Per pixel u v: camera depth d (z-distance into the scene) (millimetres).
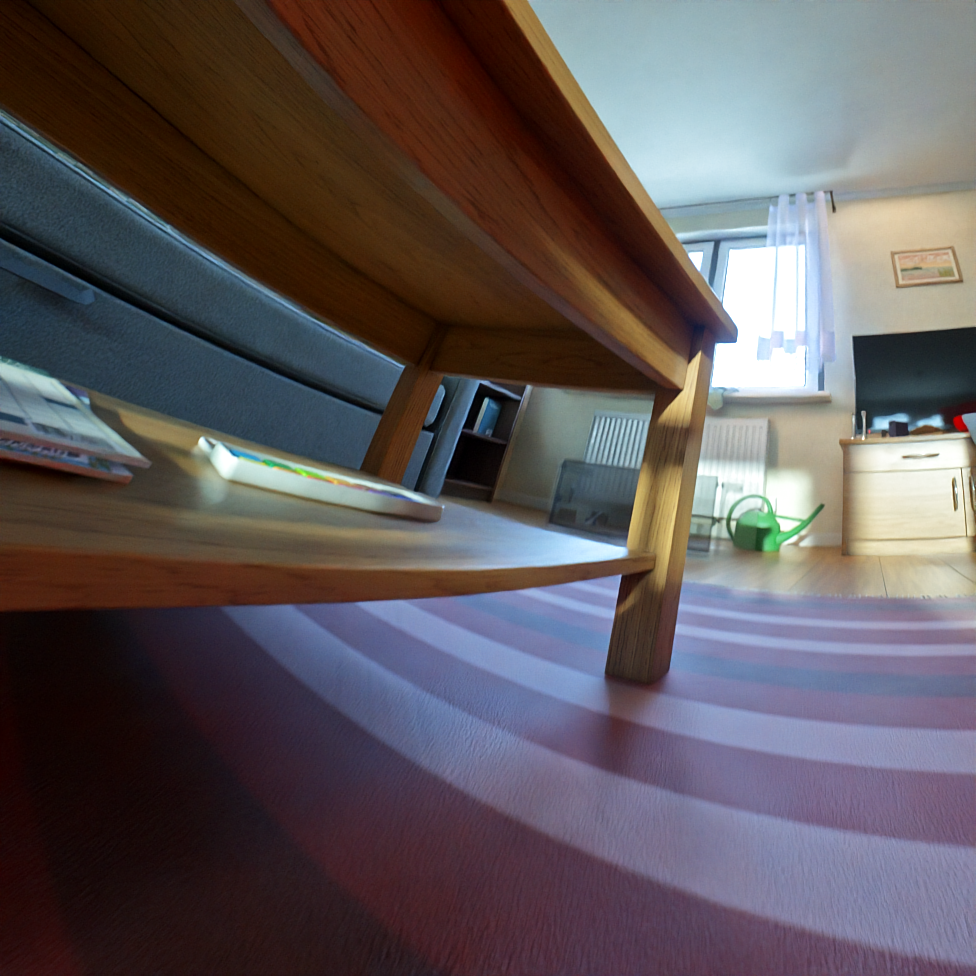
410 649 210
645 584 308
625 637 271
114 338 392
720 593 615
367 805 72
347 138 293
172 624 127
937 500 1315
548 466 2198
